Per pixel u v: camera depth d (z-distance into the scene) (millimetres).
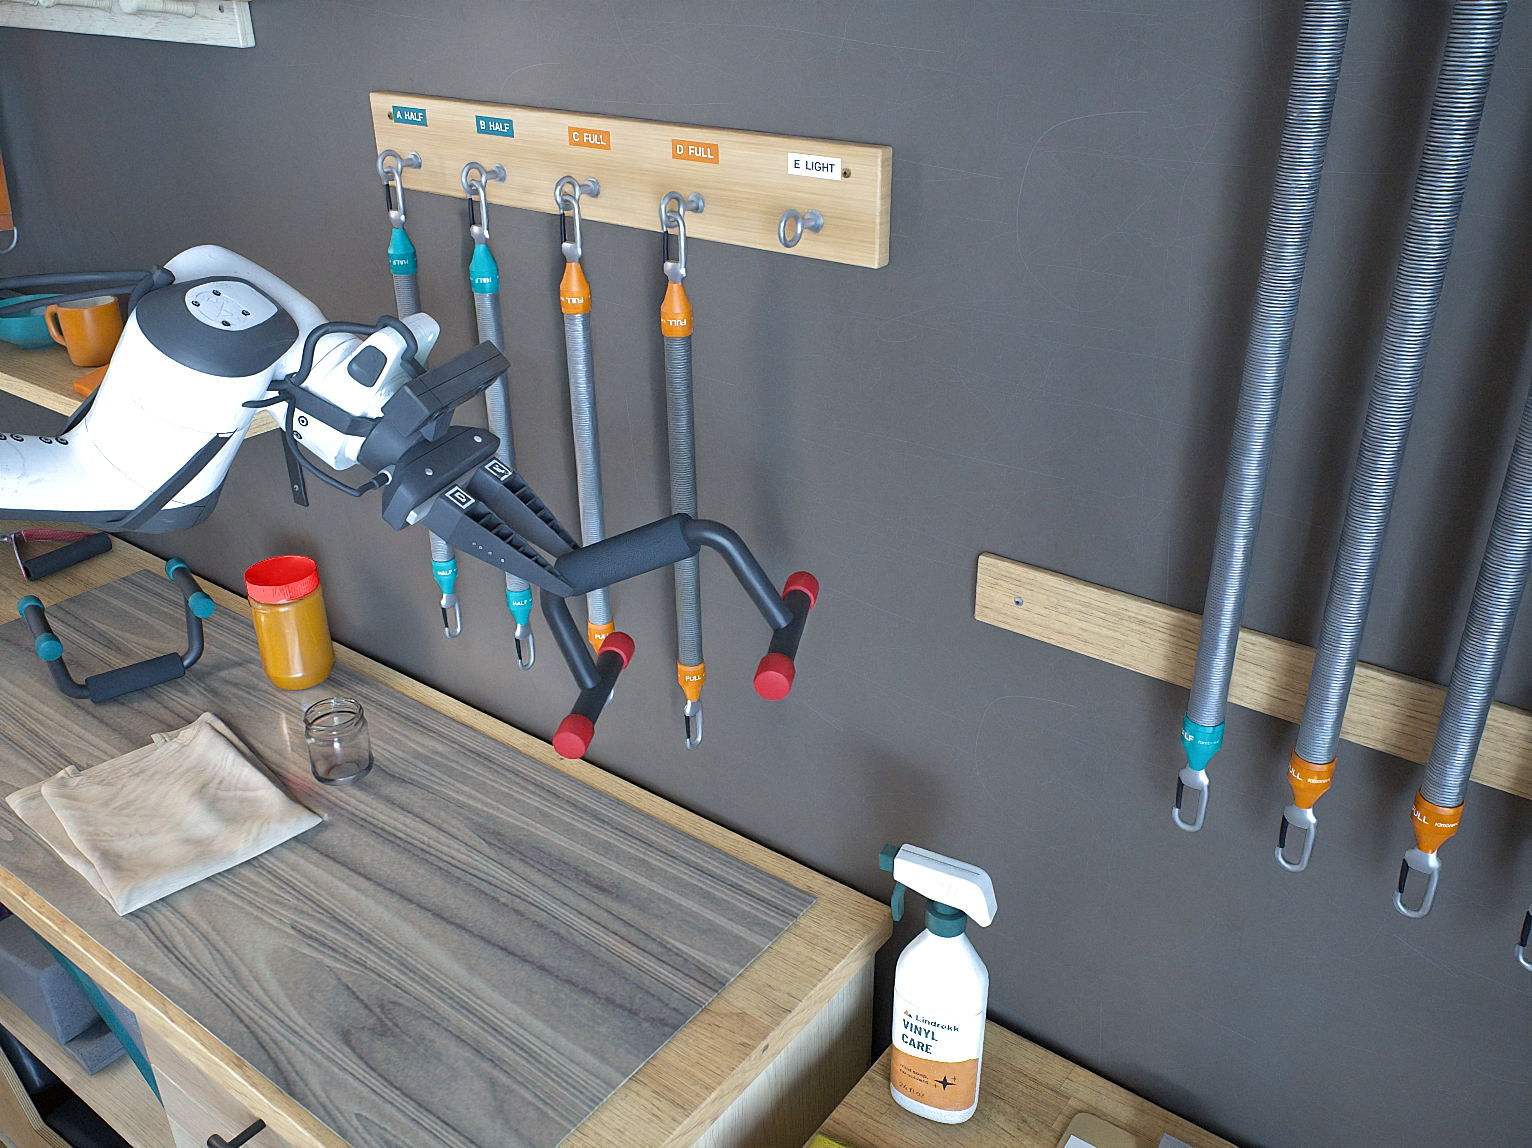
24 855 1358
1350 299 832
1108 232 912
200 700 1620
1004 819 1173
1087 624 1028
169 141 1576
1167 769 1048
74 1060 1666
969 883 1039
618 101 1133
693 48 1065
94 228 1763
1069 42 879
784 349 1124
